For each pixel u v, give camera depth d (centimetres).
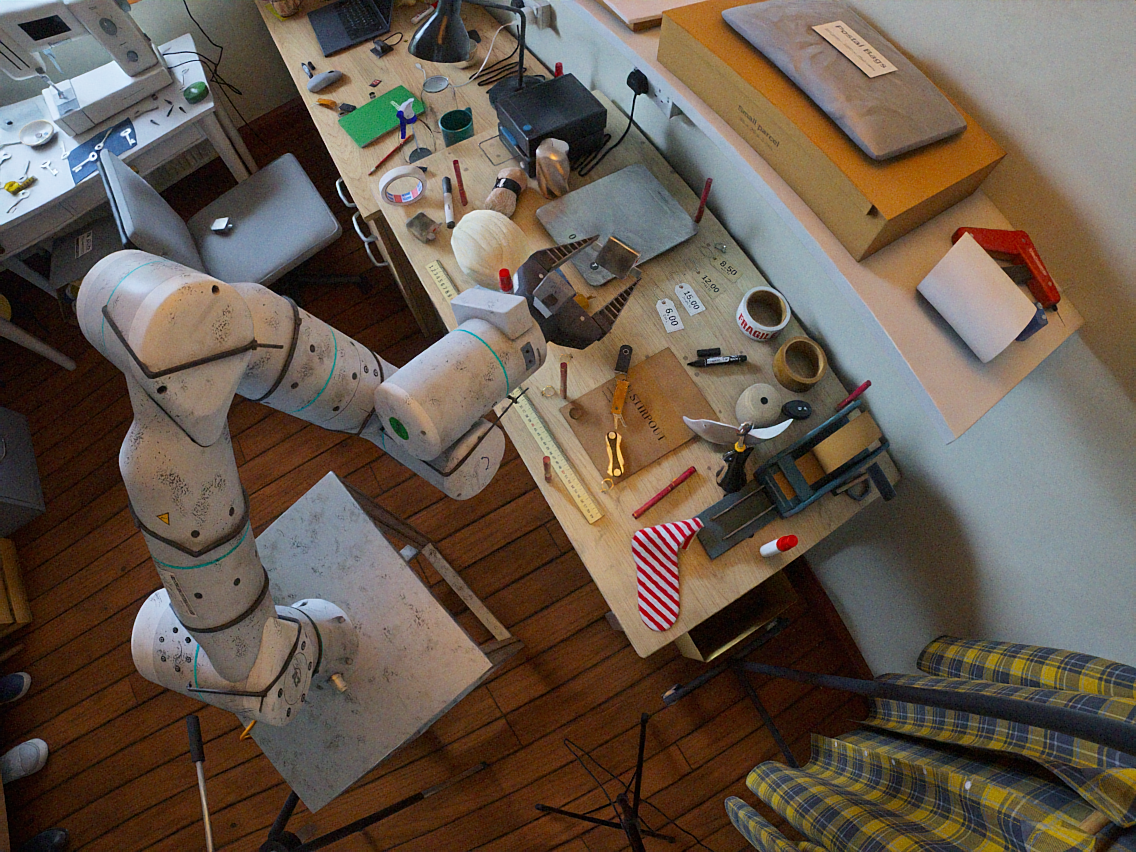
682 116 114.7
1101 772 48.3
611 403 109.8
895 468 106.9
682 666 177.4
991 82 51.8
